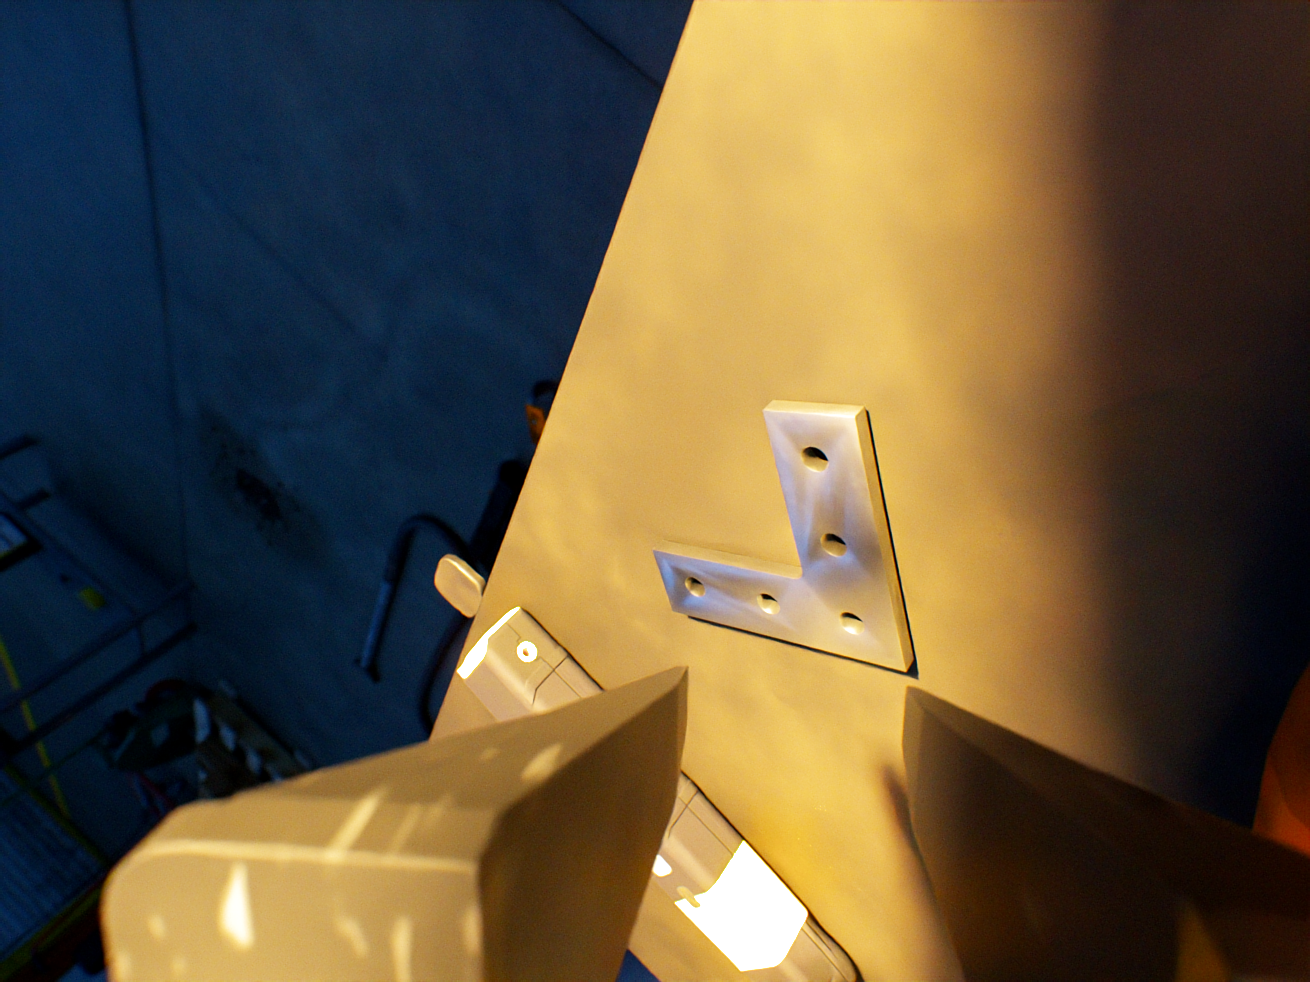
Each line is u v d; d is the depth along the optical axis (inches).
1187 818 3.57
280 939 3.02
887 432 6.87
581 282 64.81
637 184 6.99
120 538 158.88
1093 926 3.35
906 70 5.47
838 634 8.04
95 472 147.43
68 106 91.97
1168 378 5.56
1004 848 4.07
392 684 126.04
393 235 74.21
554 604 10.99
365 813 3.07
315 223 79.42
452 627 103.37
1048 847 3.66
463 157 65.08
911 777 5.44
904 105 5.58
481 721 14.04
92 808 344.46
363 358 86.55
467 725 14.42
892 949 10.62
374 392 88.68
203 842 2.97
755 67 5.98
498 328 72.81
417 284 75.81
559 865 3.66
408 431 88.95
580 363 8.43
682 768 11.27
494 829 3.00
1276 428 5.39
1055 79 5.08
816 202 6.21
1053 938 3.65
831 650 8.20
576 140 58.52
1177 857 3.14
